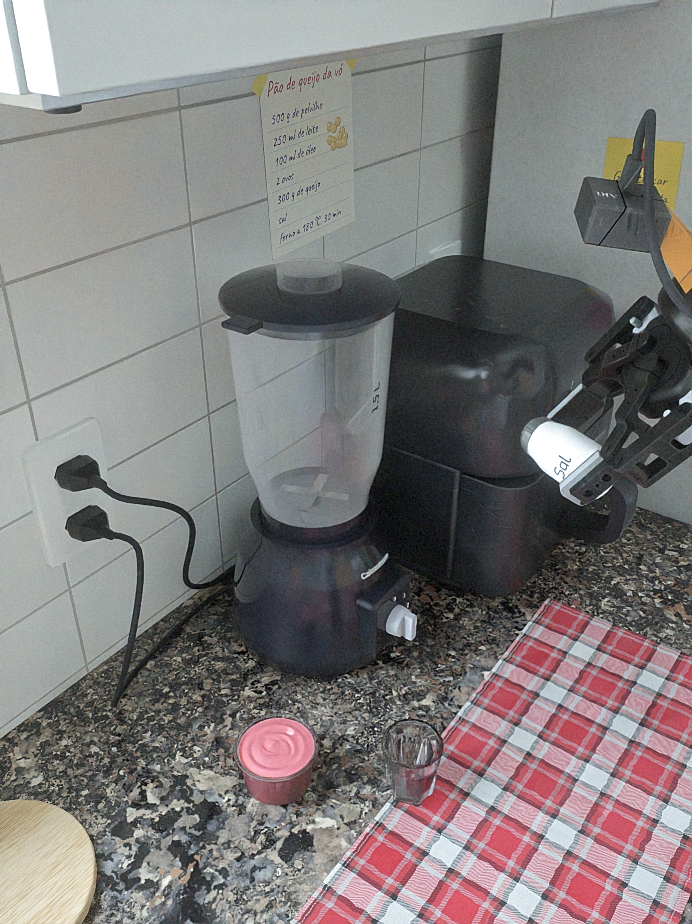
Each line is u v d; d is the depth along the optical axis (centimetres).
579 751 78.4
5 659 77.2
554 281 94.8
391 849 70.0
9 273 65.3
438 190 112.9
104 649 87.7
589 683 85.5
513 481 86.4
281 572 80.8
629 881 67.6
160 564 90.7
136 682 85.7
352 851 69.8
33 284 67.3
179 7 31.5
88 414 76.1
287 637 82.8
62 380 72.6
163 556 90.7
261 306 69.0
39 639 79.8
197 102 75.0
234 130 79.6
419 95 102.4
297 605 81.1
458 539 91.7
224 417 91.6
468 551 91.6
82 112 66.0
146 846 70.3
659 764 77.2
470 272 97.3
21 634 77.8
